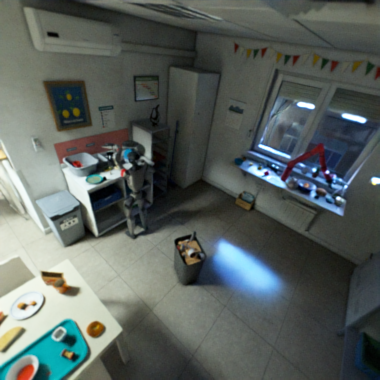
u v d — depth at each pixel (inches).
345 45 71.63
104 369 54.69
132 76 104.19
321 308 94.46
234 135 135.70
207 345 76.76
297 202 123.75
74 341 49.55
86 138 100.08
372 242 109.04
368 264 98.93
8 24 63.47
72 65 81.67
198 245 92.84
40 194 95.41
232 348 77.05
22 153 82.22
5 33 63.85
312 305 95.05
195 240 95.27
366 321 78.03
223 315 86.19
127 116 112.93
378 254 95.26
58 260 96.25
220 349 76.28
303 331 85.31
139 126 109.83
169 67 119.13
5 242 100.14
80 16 76.46
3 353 46.20
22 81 72.17
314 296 98.89
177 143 140.95
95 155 107.11
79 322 53.00
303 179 118.65
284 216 131.19
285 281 103.45
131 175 87.86
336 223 116.92
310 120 106.92
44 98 79.48
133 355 71.43
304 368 75.01
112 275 93.85
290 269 109.82
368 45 62.37
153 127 111.67
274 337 82.01
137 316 81.52
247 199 147.17
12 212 115.95
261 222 137.72
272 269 108.27
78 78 85.48
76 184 93.87
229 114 131.57
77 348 48.55
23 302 53.94
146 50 101.48
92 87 91.49
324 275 109.62
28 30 67.49
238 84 120.19
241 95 121.73
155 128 110.84
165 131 117.31
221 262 107.54
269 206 140.89
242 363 73.74
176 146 142.83
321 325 88.27
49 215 86.83
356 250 115.96
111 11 83.59
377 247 108.49
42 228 105.60
